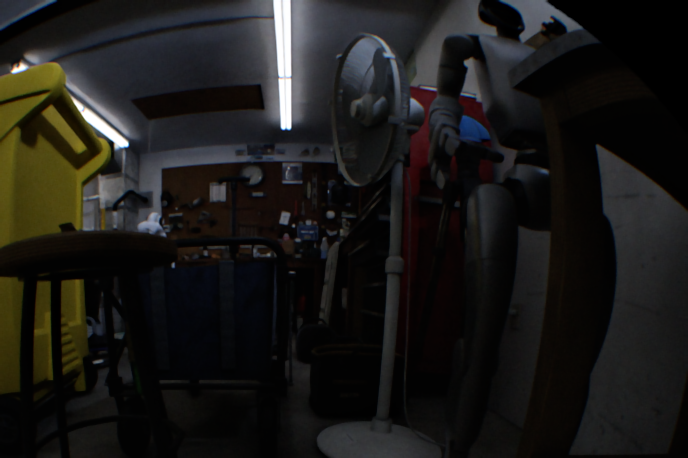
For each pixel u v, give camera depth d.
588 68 0.164
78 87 2.188
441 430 1.275
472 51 0.412
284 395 0.937
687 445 0.477
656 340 0.609
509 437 1.211
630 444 0.728
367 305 1.980
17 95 0.614
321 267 4.106
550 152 0.353
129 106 2.797
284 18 1.495
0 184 0.748
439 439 1.192
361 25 1.568
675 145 0.163
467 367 0.656
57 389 0.687
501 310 0.560
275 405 0.971
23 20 0.784
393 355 0.999
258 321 0.905
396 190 0.829
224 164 4.235
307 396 1.680
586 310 0.414
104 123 3.014
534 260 1.132
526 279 1.204
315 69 2.306
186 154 4.203
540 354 0.474
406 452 1.000
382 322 1.679
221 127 3.583
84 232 0.402
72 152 1.201
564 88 0.250
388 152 0.686
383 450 1.007
